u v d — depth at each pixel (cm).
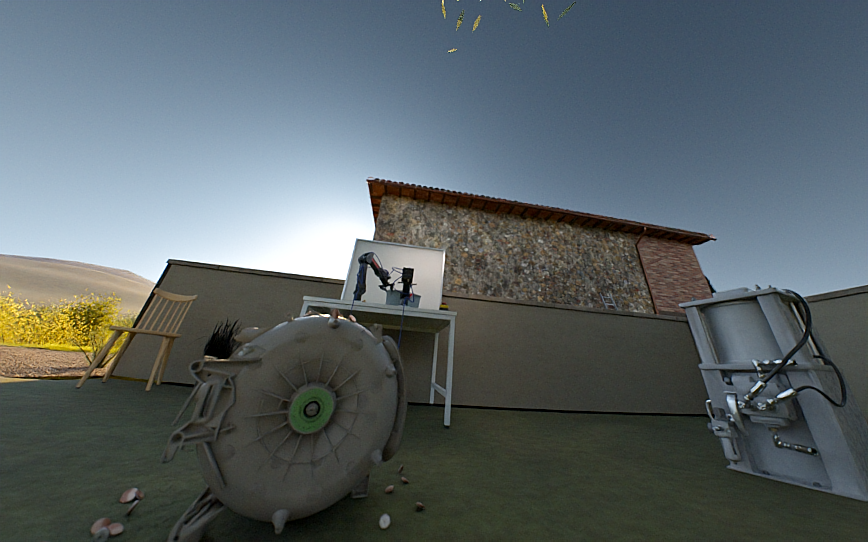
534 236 907.3
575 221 956.2
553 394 288.4
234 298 277.6
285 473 55.2
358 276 200.4
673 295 894.1
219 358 204.5
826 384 97.3
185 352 247.9
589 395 294.1
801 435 99.6
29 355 283.1
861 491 79.9
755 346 117.9
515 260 850.7
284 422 59.5
